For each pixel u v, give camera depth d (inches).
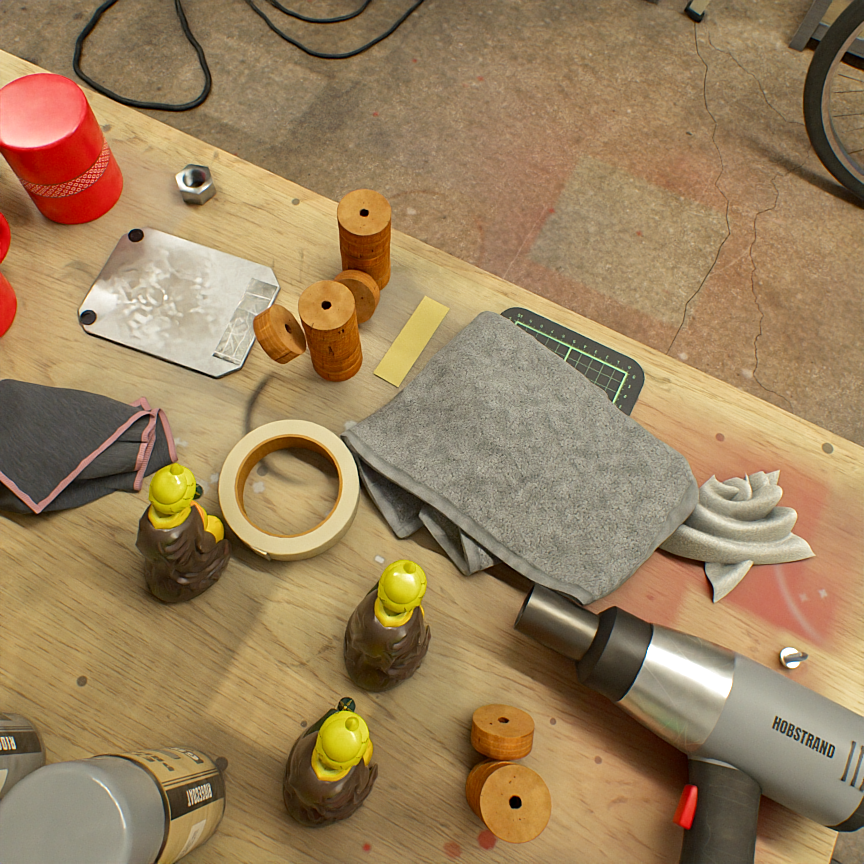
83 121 23.24
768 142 73.66
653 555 22.51
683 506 21.48
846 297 67.50
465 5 79.12
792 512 21.41
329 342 21.85
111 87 73.84
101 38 76.14
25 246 25.77
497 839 19.66
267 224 26.36
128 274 25.28
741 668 18.87
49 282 25.29
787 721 18.24
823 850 19.76
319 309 21.43
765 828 19.91
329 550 22.31
